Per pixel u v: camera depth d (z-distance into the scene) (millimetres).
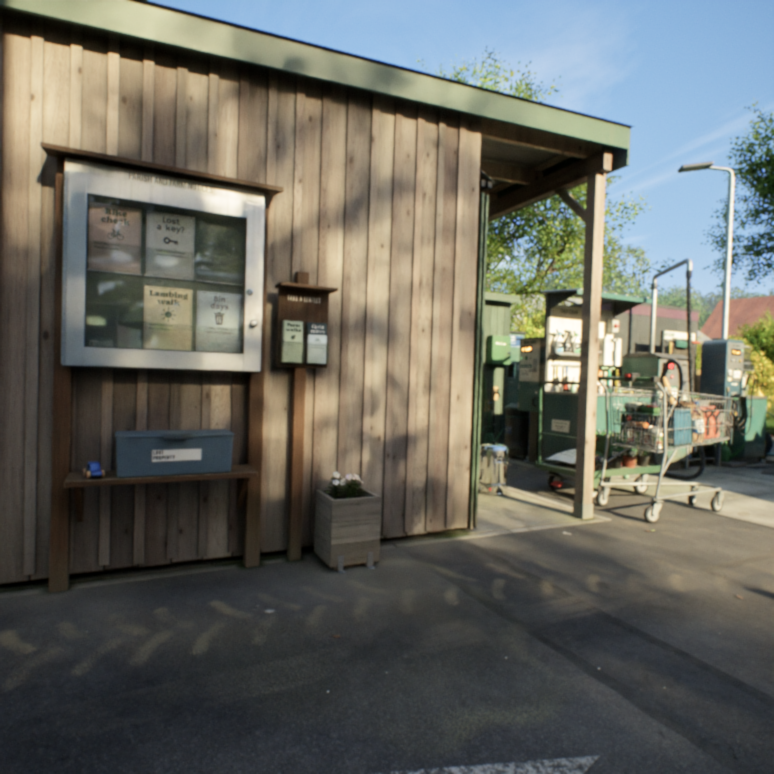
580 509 3838
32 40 2276
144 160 2481
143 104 2471
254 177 2719
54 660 1783
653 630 2138
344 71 2785
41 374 2344
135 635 1966
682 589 2577
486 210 3406
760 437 6865
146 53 2469
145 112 2476
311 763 1349
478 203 3330
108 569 2505
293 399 2784
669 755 1420
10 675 1689
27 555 2333
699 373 7480
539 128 3368
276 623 2095
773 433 10977
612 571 2793
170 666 1769
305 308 2766
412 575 2647
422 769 1341
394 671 1781
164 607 2205
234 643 1931
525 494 4618
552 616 2236
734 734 1514
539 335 11259
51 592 2315
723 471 6204
